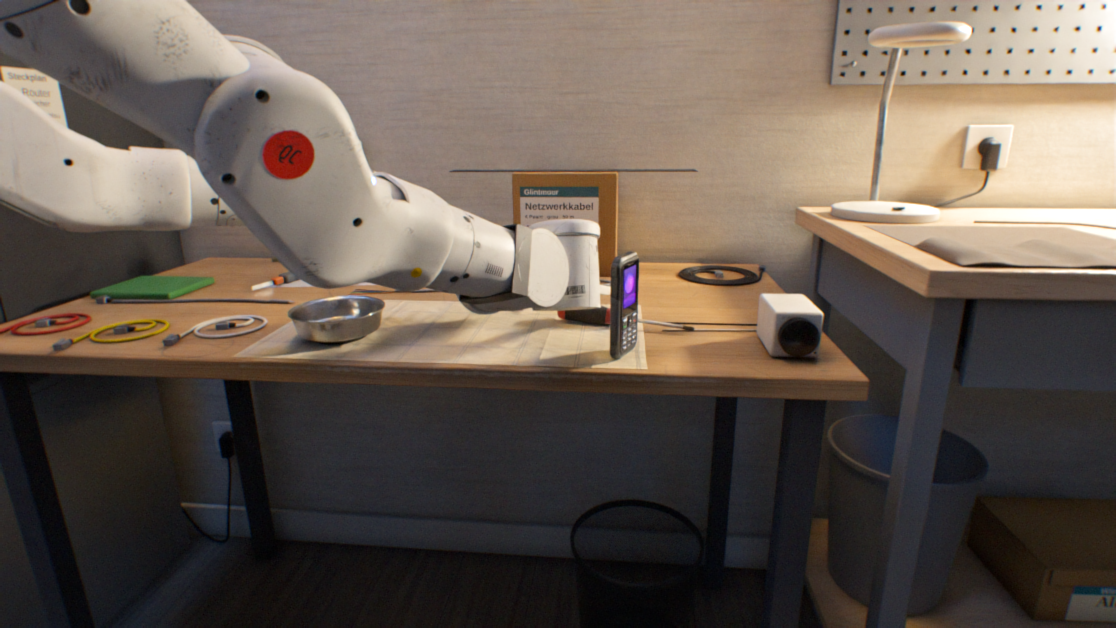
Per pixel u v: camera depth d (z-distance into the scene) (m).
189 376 0.797
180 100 0.331
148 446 1.470
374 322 0.843
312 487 1.602
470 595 1.443
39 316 0.979
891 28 0.965
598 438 1.477
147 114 0.327
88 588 1.304
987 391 1.348
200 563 1.554
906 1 1.141
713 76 1.228
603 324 0.910
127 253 1.285
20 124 0.536
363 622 1.365
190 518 1.627
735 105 1.239
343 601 1.427
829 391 0.714
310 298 1.068
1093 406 1.333
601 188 1.150
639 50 1.229
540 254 0.593
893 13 1.149
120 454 1.386
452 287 0.537
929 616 1.135
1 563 1.115
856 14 1.156
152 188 0.614
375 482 1.577
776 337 0.764
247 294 1.098
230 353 0.809
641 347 0.814
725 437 1.340
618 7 1.211
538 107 1.279
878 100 1.209
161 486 1.514
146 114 0.327
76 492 1.272
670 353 0.794
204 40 0.332
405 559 1.566
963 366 0.783
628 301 0.767
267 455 1.588
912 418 0.810
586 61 1.245
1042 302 0.744
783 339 0.750
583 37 1.233
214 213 0.661
